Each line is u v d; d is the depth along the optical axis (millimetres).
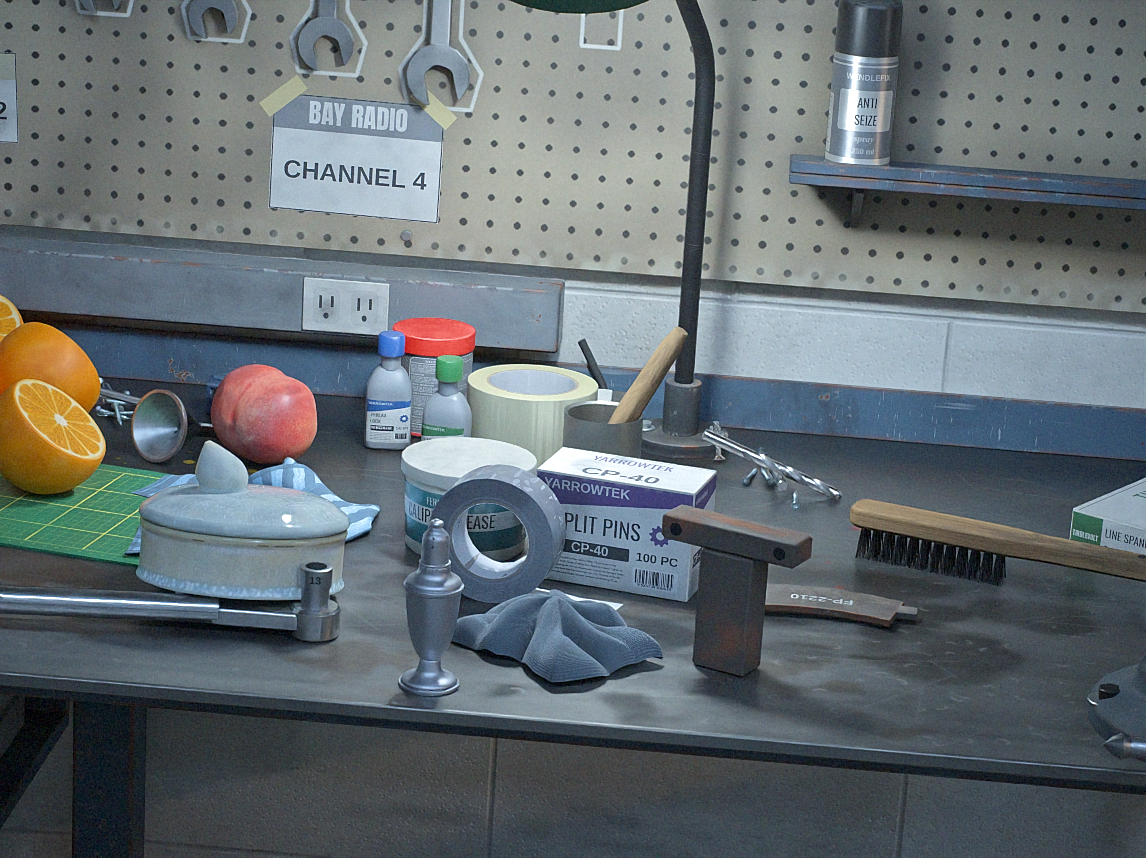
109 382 2734
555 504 2220
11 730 2611
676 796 2853
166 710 2872
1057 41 2590
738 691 2080
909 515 2352
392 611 2194
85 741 2768
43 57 2671
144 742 2816
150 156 2690
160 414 2521
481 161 2665
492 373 2568
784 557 2062
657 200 2662
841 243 2659
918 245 2654
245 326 2698
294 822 2895
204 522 2113
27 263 2698
